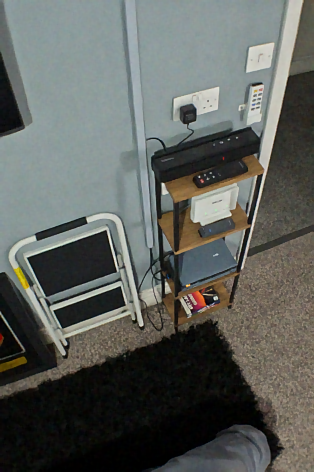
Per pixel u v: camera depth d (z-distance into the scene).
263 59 1.197
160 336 1.993
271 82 1.293
